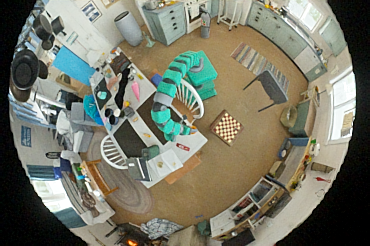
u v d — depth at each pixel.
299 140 0.818
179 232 0.690
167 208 1.079
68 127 1.352
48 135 1.027
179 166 0.732
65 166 0.884
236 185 1.095
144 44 2.303
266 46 1.827
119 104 0.971
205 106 1.612
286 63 1.601
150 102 0.947
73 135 1.318
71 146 1.166
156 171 0.735
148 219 0.953
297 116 1.095
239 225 0.381
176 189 1.226
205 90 1.473
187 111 1.176
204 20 1.606
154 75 1.317
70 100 1.531
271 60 1.689
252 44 1.886
